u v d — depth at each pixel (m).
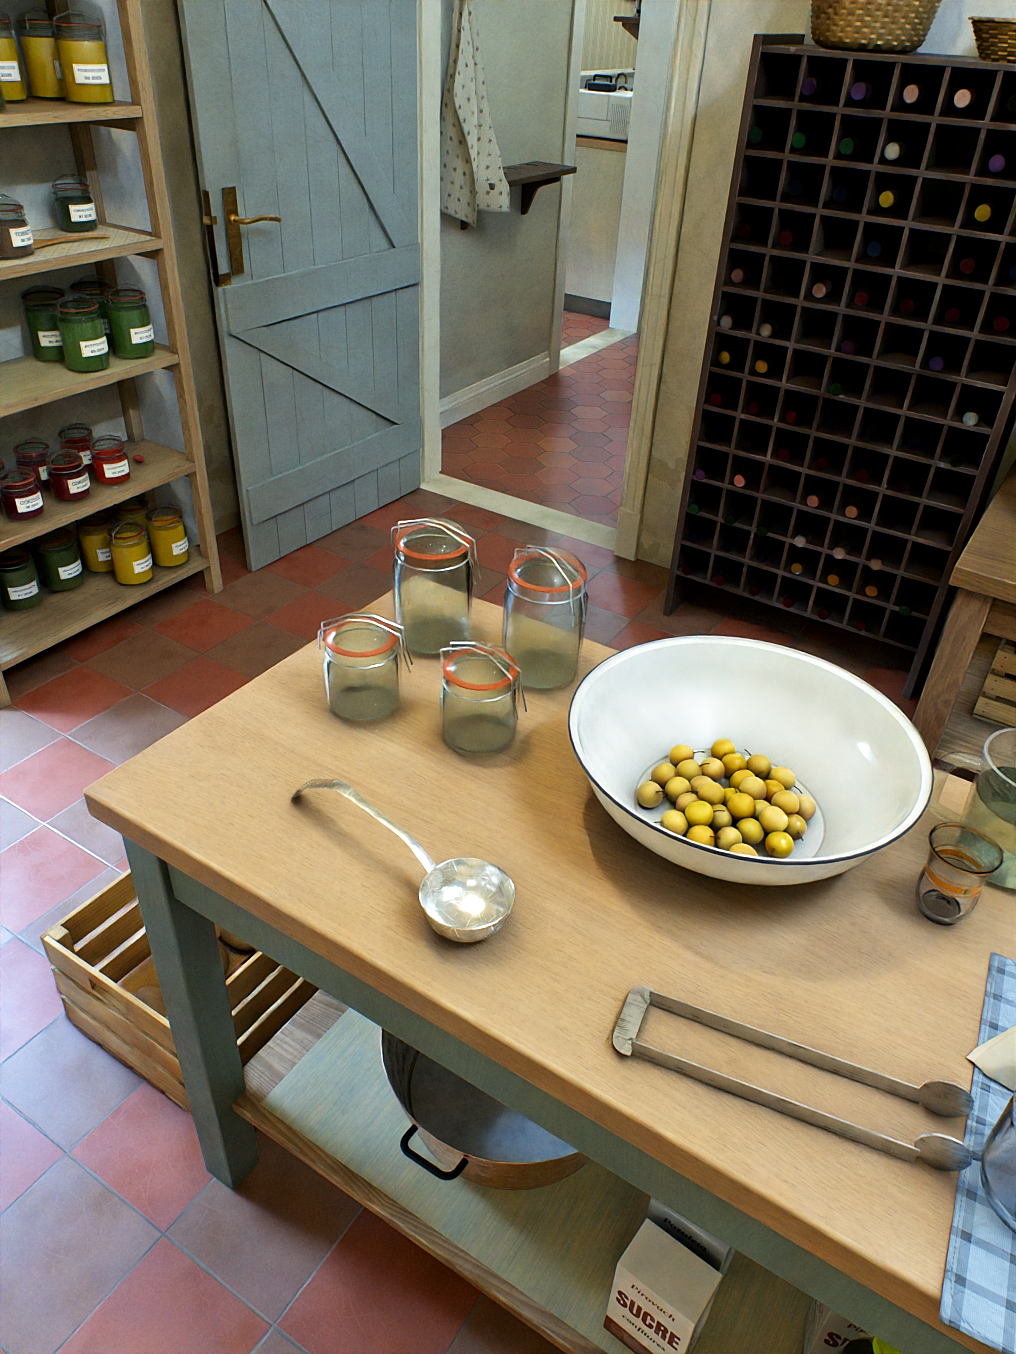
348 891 0.963
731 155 2.522
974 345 2.187
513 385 4.499
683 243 2.693
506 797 1.086
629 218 5.158
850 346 2.241
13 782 2.233
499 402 4.427
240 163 2.486
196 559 2.874
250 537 2.990
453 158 3.520
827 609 2.620
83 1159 1.535
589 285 5.587
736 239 2.384
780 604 2.737
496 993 0.874
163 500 3.016
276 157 2.569
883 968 0.916
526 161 4.019
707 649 1.166
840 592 2.622
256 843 1.011
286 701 1.211
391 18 2.721
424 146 3.036
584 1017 0.857
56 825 2.127
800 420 2.517
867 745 1.089
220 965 1.267
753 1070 0.822
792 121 2.164
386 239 3.014
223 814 1.044
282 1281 1.405
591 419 4.304
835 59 2.245
